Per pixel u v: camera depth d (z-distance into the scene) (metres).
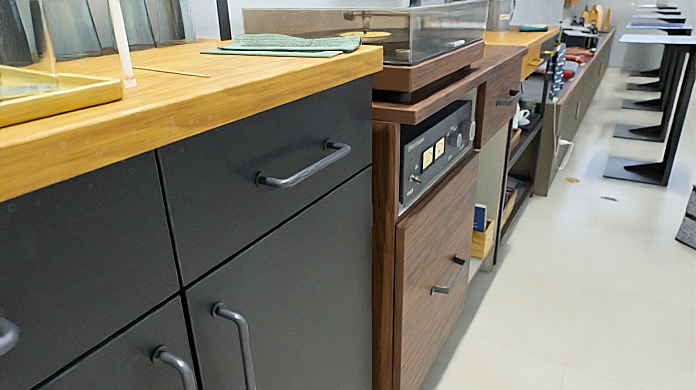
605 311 1.552
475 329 1.485
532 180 2.341
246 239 0.532
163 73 0.516
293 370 0.676
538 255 1.876
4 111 0.319
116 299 0.399
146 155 0.399
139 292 0.418
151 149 0.385
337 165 0.679
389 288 0.911
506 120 1.427
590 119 3.670
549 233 2.037
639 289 1.657
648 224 2.092
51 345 0.356
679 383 1.271
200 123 0.424
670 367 1.324
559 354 1.379
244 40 0.717
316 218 0.655
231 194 0.498
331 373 0.786
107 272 0.387
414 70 0.762
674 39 2.367
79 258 0.363
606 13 5.586
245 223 0.526
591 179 2.574
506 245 1.952
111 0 0.414
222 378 0.540
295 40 0.698
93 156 0.342
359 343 0.866
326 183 0.661
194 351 0.497
